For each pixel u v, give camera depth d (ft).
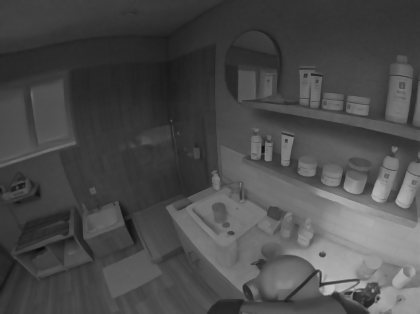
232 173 4.601
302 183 2.401
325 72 2.465
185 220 3.324
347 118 1.808
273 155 3.306
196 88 4.966
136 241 5.042
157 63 6.019
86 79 3.853
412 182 1.579
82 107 3.967
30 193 1.810
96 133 4.620
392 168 1.697
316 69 2.547
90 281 2.409
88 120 4.266
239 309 0.438
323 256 2.584
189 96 5.373
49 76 2.603
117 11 2.643
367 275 1.900
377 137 2.166
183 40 5.125
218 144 4.791
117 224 4.401
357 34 1.994
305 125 2.908
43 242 1.591
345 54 2.193
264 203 3.968
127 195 5.981
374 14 1.740
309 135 2.898
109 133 5.070
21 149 1.866
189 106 5.500
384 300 1.498
